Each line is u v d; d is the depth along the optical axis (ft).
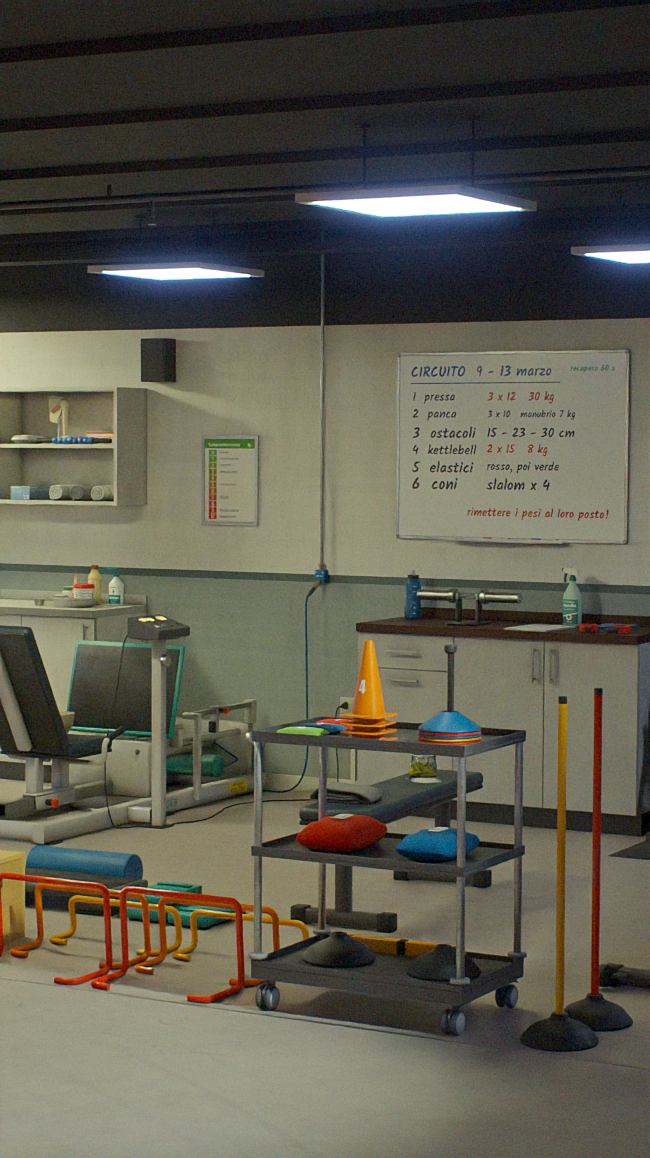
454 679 35.316
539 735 34.688
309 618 38.354
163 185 31.790
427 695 35.548
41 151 28.148
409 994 22.767
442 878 30.432
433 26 18.873
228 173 30.341
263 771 38.918
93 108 24.510
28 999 24.028
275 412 38.474
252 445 38.692
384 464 37.553
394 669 35.798
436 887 30.205
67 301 40.351
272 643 38.714
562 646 34.440
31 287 40.700
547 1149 18.997
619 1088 20.809
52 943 26.673
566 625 35.653
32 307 40.710
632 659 33.922
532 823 35.028
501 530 36.576
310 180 31.101
